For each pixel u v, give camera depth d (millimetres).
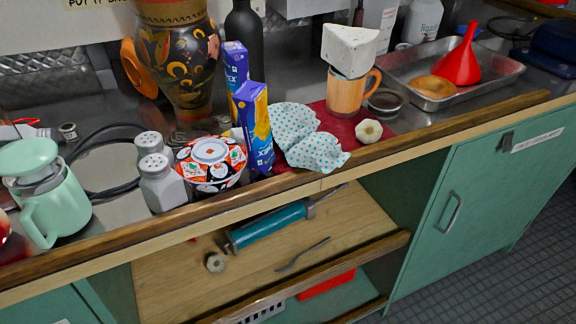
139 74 732
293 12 880
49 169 503
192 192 594
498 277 1478
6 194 590
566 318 1368
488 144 855
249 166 612
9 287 474
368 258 993
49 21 675
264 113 536
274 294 879
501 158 935
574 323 1358
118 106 778
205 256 988
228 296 904
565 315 1376
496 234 1326
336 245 1016
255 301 864
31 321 554
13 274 461
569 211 1739
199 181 531
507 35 1057
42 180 510
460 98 777
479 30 1004
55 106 775
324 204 1128
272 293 878
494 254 1557
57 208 482
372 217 1091
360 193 1164
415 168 917
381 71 839
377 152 644
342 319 1215
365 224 1072
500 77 877
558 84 854
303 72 899
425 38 981
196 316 868
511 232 1392
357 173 658
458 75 838
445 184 890
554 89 838
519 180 1087
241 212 581
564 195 1814
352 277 1330
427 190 901
